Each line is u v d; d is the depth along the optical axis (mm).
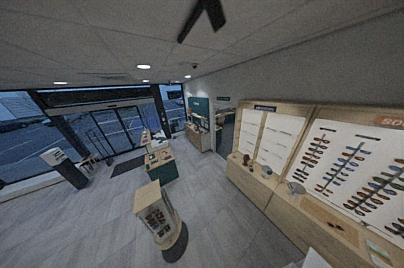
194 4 458
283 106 1128
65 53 795
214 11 372
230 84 1940
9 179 2895
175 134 4932
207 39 793
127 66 1306
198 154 3450
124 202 2038
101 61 1044
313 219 1005
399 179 693
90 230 1622
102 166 3193
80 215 1849
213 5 359
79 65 1094
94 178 2722
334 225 945
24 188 2321
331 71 862
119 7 437
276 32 759
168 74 2131
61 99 2565
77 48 740
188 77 2844
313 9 540
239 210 1758
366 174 833
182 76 2570
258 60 1368
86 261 1301
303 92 1063
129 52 899
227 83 2002
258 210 1732
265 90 1403
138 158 3465
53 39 606
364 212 898
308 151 1145
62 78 1588
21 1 365
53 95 2468
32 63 916
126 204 1997
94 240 1500
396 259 731
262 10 526
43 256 1364
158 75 2126
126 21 524
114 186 2430
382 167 759
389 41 626
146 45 802
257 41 892
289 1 478
